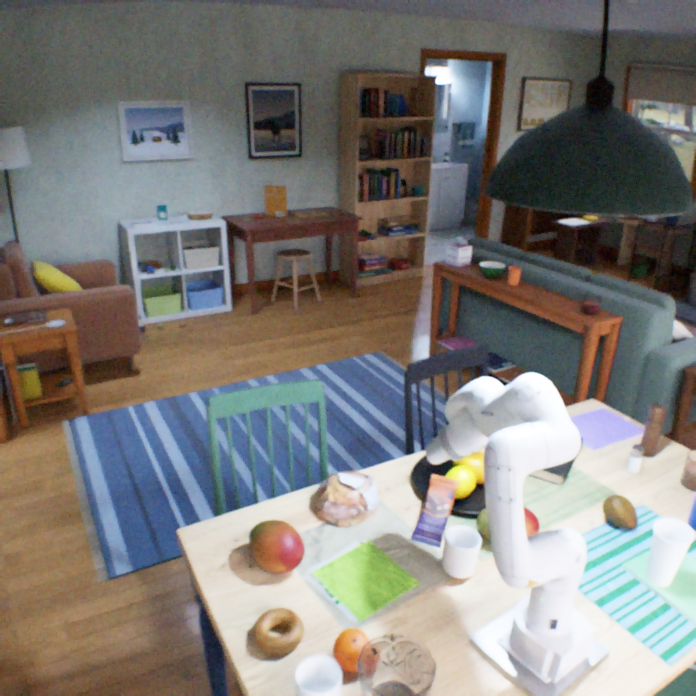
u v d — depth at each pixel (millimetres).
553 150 1015
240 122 5098
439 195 8010
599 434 1914
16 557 2435
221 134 5058
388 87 5578
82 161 4630
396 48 5530
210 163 5099
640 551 1434
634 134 1000
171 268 4905
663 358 2894
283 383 1968
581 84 6730
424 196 5889
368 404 3647
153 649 2048
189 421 3455
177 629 2132
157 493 2843
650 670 1109
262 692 1095
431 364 2167
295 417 3498
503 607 1284
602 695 1067
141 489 2871
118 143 4708
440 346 4502
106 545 2516
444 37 5720
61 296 3658
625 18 4695
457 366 2247
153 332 4728
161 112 4760
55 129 4459
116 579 2348
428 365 2158
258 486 2892
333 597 1303
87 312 3730
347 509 1510
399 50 5551
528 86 6367
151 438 3287
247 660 1160
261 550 1338
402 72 5644
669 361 2877
